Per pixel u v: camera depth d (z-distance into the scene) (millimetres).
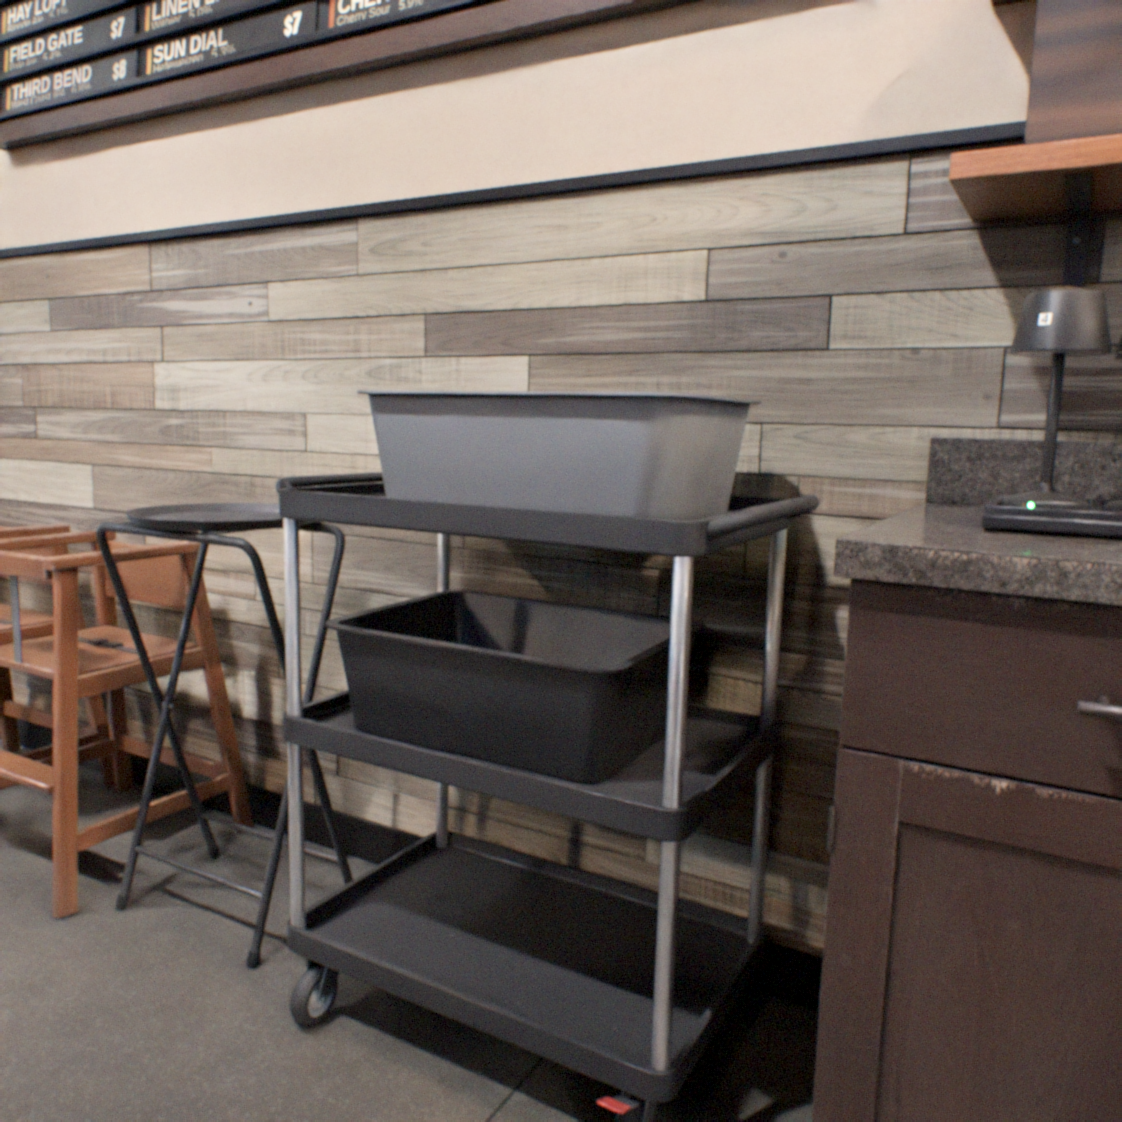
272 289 2100
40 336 2555
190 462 2307
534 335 1774
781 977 1664
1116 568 816
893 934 981
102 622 2360
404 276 1910
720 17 1540
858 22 1435
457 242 1836
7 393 2666
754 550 1606
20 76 2424
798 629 1579
